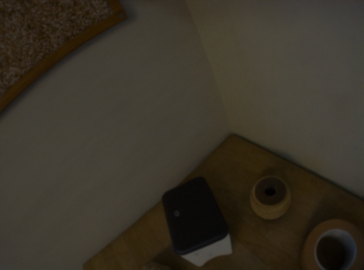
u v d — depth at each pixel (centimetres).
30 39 19.3
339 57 17.5
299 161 38.3
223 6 26.9
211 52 38.5
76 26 22.8
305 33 19.5
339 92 20.6
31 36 19.3
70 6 20.9
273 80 30.3
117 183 38.9
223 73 40.6
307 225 27.6
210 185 44.1
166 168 46.0
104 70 29.1
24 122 23.6
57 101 26.1
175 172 48.4
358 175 24.7
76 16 22.1
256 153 45.2
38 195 28.4
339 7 13.3
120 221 43.3
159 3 29.6
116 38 28.1
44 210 30.0
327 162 30.6
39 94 23.8
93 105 30.2
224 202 39.2
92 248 40.8
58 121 27.3
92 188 35.5
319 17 16.3
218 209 31.4
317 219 27.4
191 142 47.8
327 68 20.1
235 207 37.3
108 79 30.1
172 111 40.8
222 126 53.0
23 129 23.8
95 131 32.1
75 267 39.3
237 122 50.2
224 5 26.6
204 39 37.1
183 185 38.2
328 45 17.9
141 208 46.0
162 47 33.7
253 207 31.4
